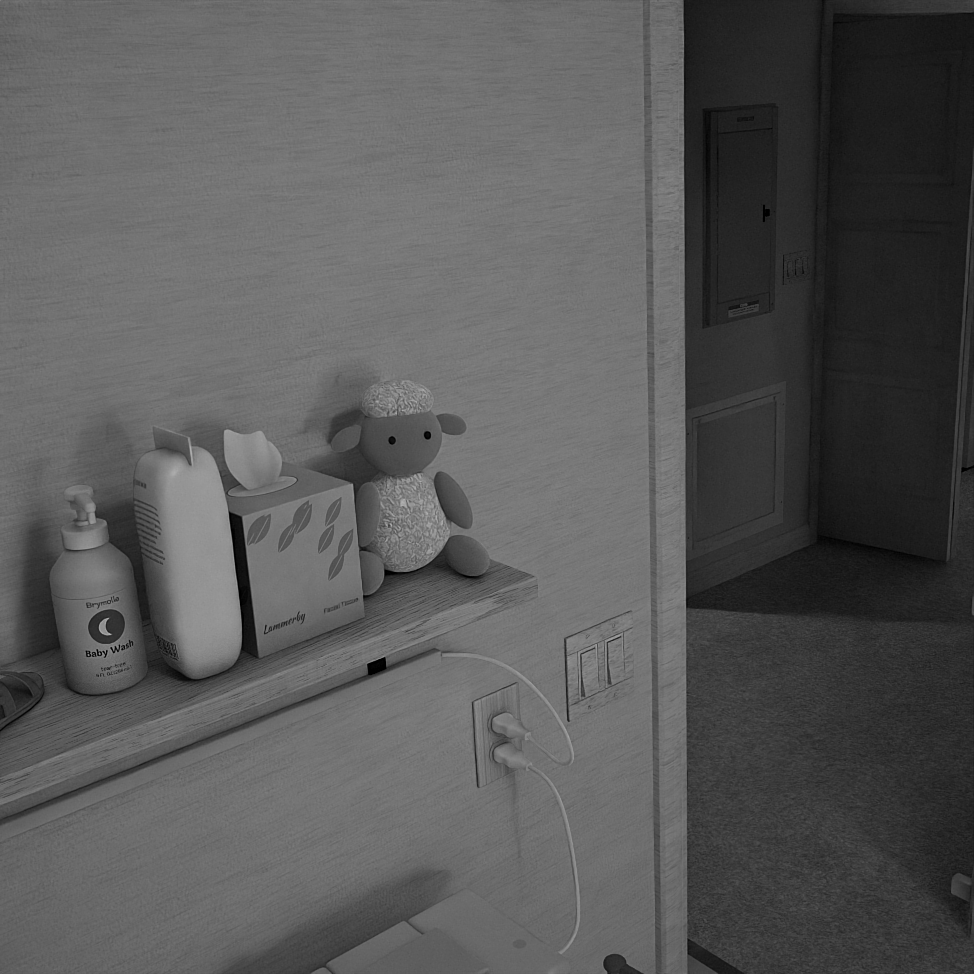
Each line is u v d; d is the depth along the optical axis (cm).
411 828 139.8
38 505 104.2
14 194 97.8
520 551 142.0
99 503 107.7
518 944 125.5
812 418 490.7
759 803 328.5
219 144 108.1
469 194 126.8
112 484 108.1
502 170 128.9
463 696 140.8
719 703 382.2
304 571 104.7
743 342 454.7
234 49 107.2
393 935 127.8
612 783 161.4
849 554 494.5
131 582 98.2
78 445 105.4
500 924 128.6
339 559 107.1
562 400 141.4
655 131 140.3
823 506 507.3
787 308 467.5
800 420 487.5
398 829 138.5
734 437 462.0
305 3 110.6
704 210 425.8
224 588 98.1
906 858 302.3
